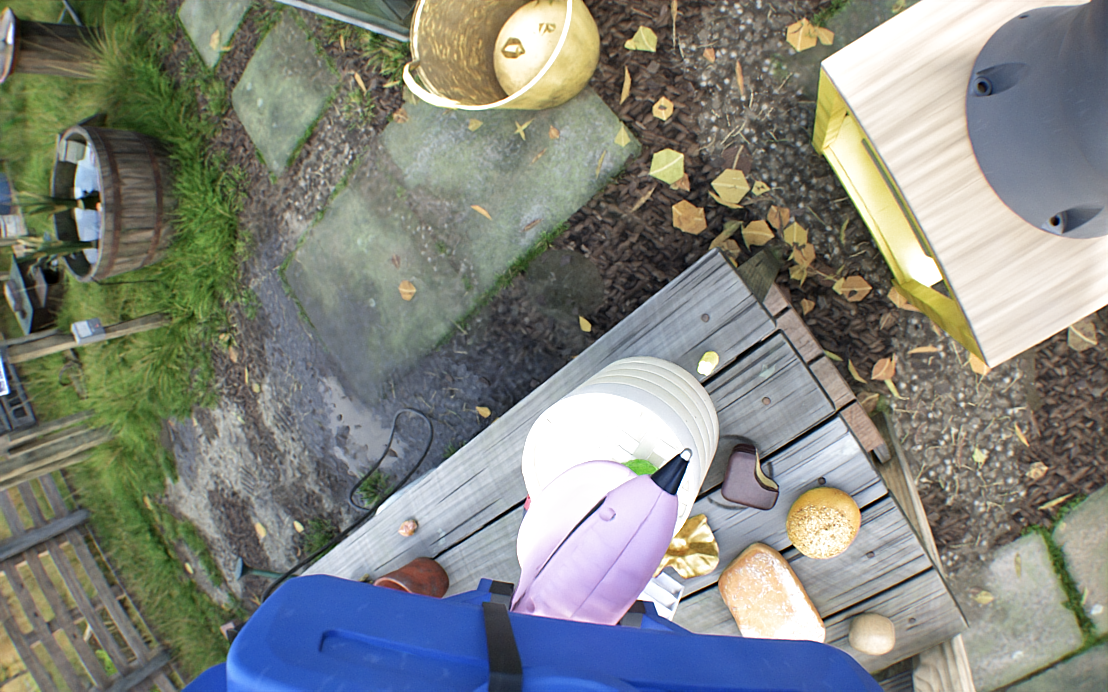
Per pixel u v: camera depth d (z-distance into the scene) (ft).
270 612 0.498
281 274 6.225
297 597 0.542
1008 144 1.316
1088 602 3.344
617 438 1.523
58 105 7.757
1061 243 1.448
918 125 1.579
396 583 2.493
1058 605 3.475
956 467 3.711
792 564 1.802
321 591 0.570
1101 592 3.278
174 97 6.400
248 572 6.294
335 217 5.664
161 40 6.420
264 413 7.008
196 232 6.747
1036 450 3.398
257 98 5.800
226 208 6.246
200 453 8.090
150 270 7.226
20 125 8.991
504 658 0.425
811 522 1.631
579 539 0.682
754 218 3.981
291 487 7.143
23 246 9.508
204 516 8.581
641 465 1.403
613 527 0.665
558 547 0.728
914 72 1.536
